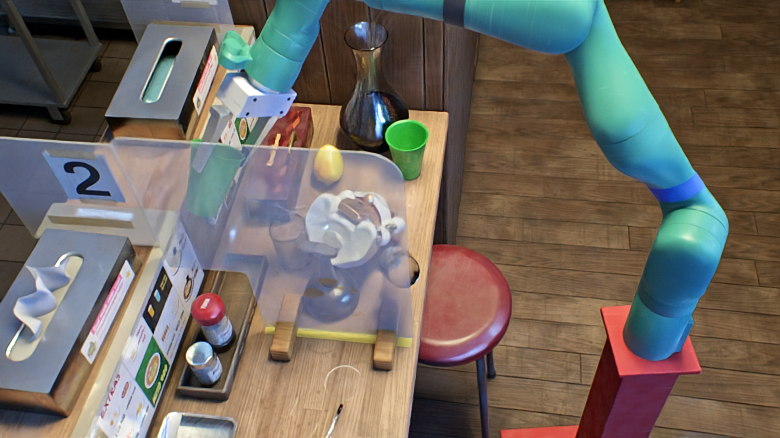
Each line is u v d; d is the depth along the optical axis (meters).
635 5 3.288
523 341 2.297
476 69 3.089
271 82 1.061
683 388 2.182
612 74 1.002
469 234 2.561
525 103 2.949
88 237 1.123
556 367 2.238
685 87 2.955
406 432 1.196
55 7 3.097
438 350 1.608
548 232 2.550
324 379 1.255
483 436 1.945
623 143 1.020
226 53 1.028
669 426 2.115
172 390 1.258
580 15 0.907
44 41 3.117
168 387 1.262
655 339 1.281
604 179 2.685
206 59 1.391
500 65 3.096
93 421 1.019
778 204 2.578
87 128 2.976
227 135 1.426
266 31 1.042
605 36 0.993
